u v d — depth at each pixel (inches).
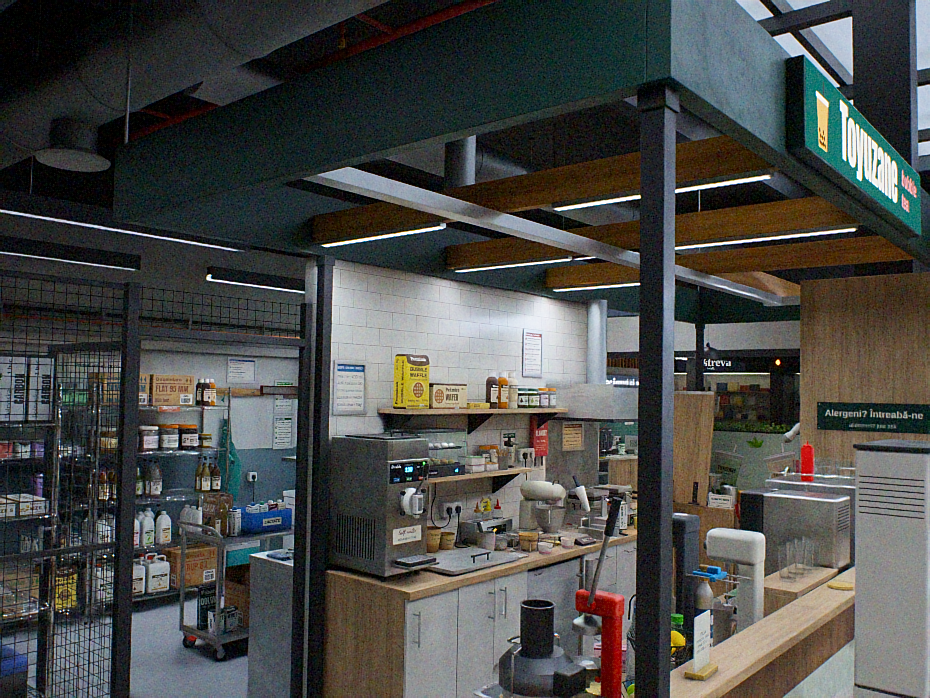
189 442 268.71
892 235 133.19
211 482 276.47
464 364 201.91
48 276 126.90
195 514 272.72
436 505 193.29
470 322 203.91
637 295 269.03
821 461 182.59
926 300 170.14
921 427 169.48
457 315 200.09
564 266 235.24
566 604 190.71
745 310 295.48
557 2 76.84
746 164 105.69
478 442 205.76
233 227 149.62
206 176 115.77
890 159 121.68
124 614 135.14
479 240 205.22
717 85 76.40
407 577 160.21
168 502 280.89
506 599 168.85
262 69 183.06
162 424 268.94
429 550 184.98
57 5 204.55
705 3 74.59
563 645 189.54
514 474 205.47
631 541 213.72
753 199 406.16
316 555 162.41
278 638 174.26
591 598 85.27
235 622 218.49
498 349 212.61
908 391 171.61
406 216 146.47
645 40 70.50
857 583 83.26
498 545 189.91
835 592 113.10
